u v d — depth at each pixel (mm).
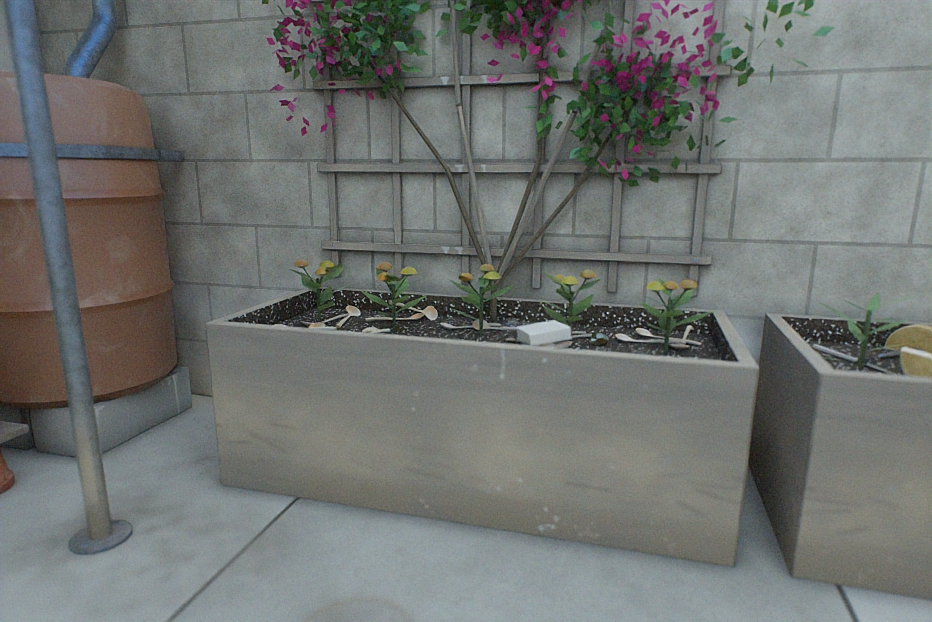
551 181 1643
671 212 1579
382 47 1558
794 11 1343
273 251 1921
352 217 1822
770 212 1517
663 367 1158
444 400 1298
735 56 1419
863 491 1112
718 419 1152
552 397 1231
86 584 1155
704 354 1400
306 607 1095
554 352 1209
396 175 1741
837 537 1143
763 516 1392
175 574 1183
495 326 1645
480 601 1112
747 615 1081
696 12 1425
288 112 1801
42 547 1267
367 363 1328
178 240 2007
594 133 1570
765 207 1518
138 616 1072
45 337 1564
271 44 1691
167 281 1836
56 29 1949
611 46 1529
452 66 1644
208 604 1102
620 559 1234
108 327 1637
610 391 1196
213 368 1442
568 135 1604
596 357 1188
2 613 1080
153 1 1837
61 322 1166
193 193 1951
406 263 1809
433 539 1298
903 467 1084
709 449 1170
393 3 1528
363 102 1733
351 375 1346
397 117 1702
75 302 1176
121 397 1731
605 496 1249
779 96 1456
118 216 1616
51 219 1123
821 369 1107
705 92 1438
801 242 1514
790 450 1241
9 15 1040
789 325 1425
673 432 1181
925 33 1355
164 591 1136
